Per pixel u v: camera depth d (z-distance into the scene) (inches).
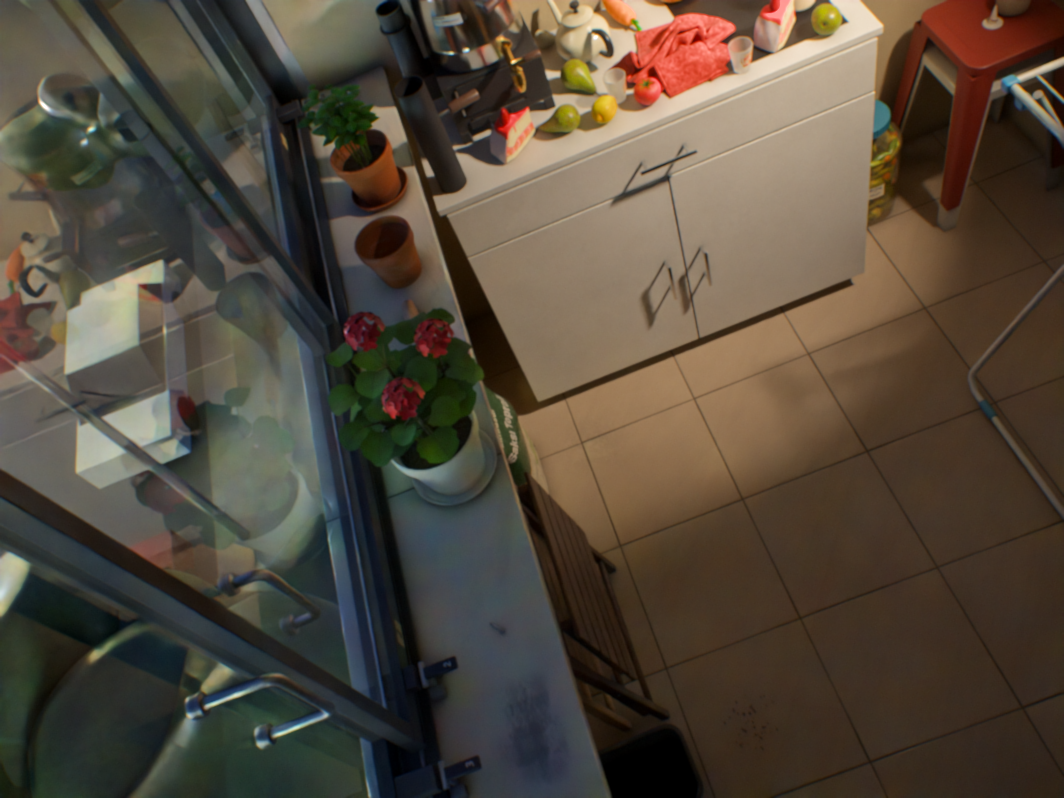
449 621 51.97
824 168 83.90
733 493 91.25
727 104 75.00
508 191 75.92
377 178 69.57
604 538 92.33
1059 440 85.49
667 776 78.42
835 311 99.40
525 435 92.54
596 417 100.25
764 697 80.26
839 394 93.96
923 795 73.22
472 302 110.29
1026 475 84.58
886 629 80.61
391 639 49.51
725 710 80.54
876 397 92.70
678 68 75.45
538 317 89.25
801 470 90.64
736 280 93.18
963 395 90.37
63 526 25.02
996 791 72.09
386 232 66.60
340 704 39.78
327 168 76.81
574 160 75.44
